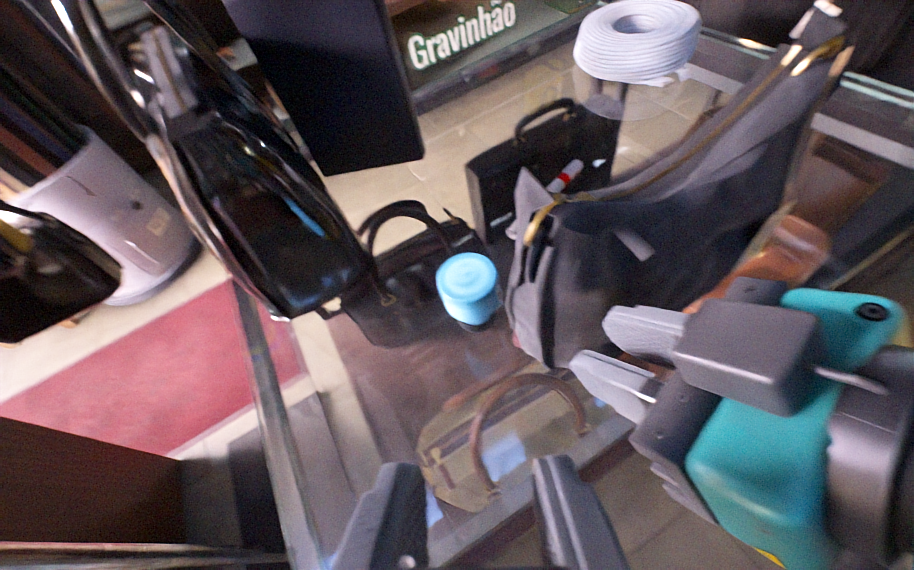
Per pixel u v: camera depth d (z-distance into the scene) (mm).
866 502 107
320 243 373
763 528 121
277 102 1874
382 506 97
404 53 2040
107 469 849
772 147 238
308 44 430
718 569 734
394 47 446
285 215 338
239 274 360
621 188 250
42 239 522
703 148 252
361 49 436
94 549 439
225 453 1051
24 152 1067
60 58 1589
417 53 1610
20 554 375
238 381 1170
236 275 362
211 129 281
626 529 796
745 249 294
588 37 575
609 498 832
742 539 145
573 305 244
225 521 950
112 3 1344
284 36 423
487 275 308
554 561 87
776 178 250
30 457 718
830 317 141
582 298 236
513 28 1972
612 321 217
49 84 1621
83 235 585
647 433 151
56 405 1246
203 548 584
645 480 838
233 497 979
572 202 205
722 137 248
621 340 226
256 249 342
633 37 539
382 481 107
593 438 315
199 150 284
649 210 230
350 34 423
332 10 404
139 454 949
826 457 116
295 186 338
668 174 253
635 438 152
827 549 124
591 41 567
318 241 371
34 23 1513
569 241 197
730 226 269
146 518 872
